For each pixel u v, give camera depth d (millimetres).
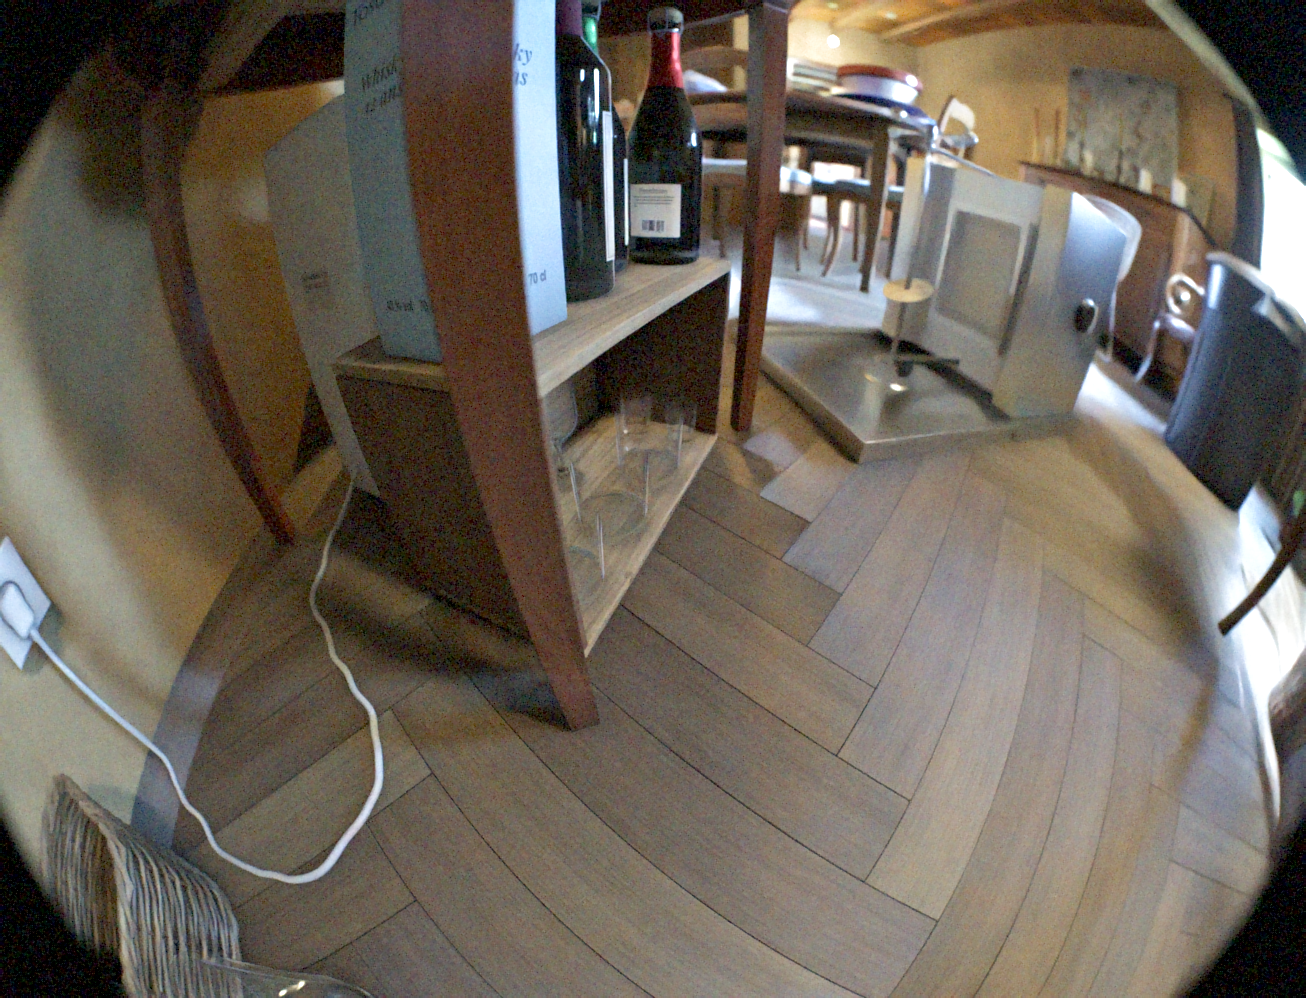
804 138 1722
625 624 411
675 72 317
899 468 607
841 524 515
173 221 192
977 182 610
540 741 320
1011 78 1679
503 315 126
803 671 368
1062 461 647
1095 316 519
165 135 121
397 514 358
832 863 239
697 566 466
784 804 278
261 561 450
